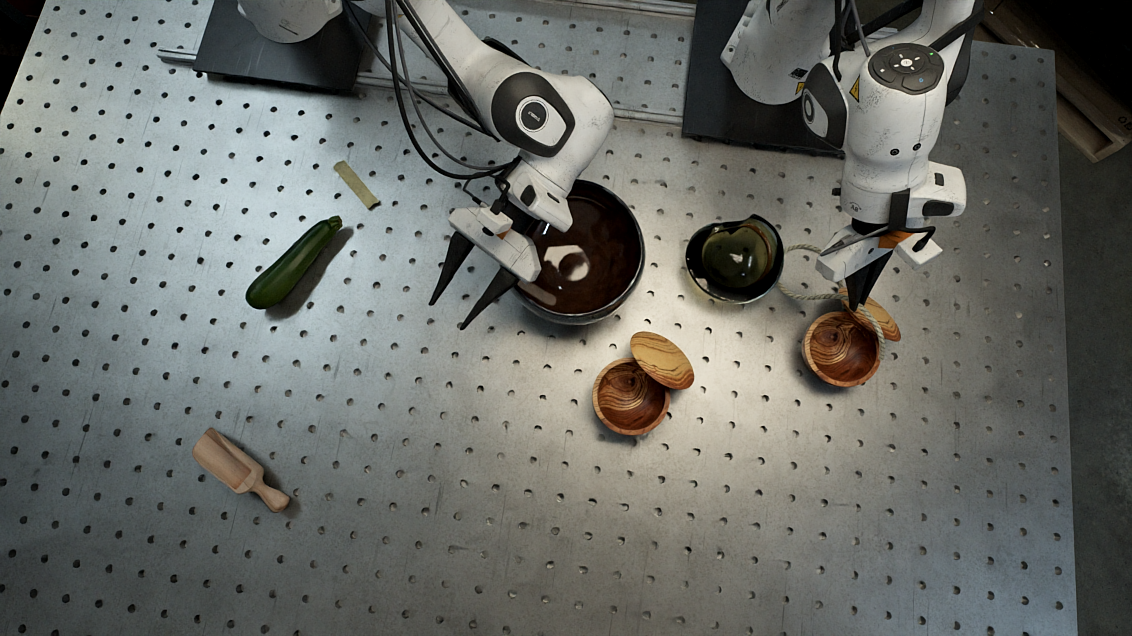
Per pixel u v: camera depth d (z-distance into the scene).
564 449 0.908
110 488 0.895
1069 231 1.952
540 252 0.956
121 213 0.993
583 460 0.905
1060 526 0.885
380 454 0.906
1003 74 1.052
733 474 0.901
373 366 0.936
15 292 0.962
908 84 0.555
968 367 0.937
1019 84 1.048
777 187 1.004
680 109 1.036
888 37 0.655
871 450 0.909
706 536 0.881
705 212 0.994
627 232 0.927
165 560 0.873
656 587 0.865
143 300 0.960
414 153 1.017
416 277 0.969
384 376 0.935
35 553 0.875
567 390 0.928
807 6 0.810
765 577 0.868
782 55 0.912
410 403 0.924
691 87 1.016
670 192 1.002
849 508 0.890
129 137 1.023
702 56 1.029
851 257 0.720
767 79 0.966
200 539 0.879
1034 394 0.928
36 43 1.064
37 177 1.007
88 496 0.892
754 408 0.922
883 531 0.883
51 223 0.988
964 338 0.947
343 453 0.907
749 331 0.949
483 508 0.889
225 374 0.933
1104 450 1.797
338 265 0.973
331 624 0.854
